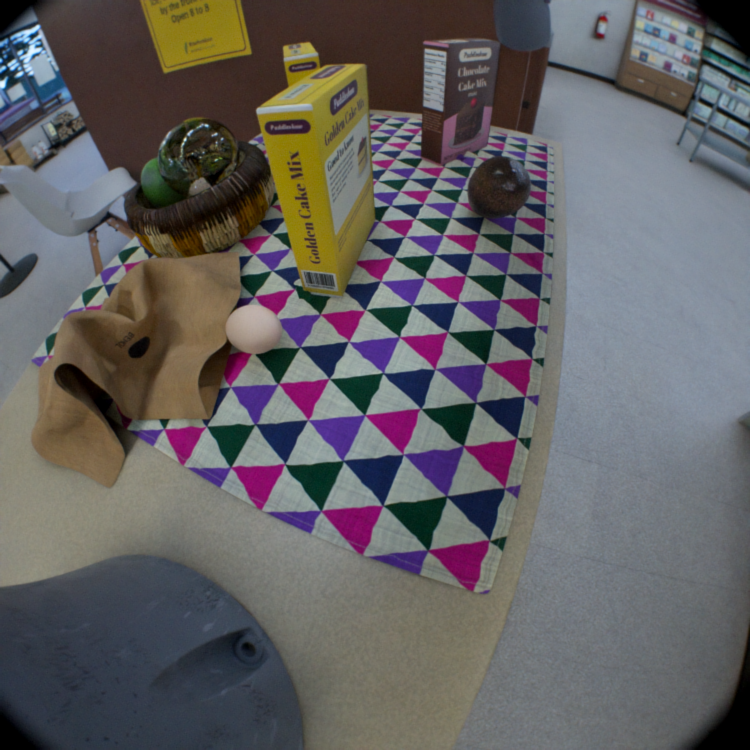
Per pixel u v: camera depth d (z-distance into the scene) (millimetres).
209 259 352
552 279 347
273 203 449
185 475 261
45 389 309
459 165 480
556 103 2783
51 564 216
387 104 805
